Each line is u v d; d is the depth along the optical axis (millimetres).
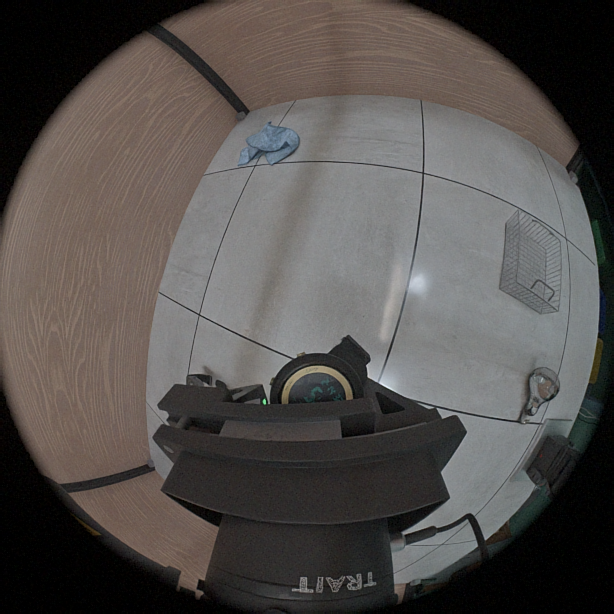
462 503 178
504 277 236
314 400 98
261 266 401
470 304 260
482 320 248
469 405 235
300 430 57
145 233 439
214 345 422
